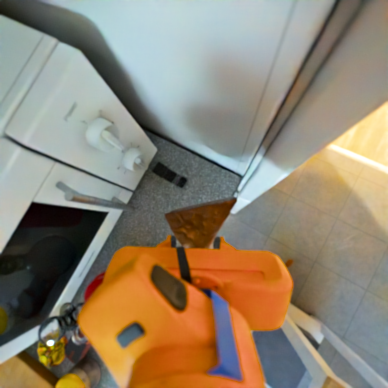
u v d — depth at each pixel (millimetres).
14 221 214
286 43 122
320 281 1152
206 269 205
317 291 1147
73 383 349
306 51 122
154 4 146
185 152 441
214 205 254
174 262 213
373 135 1222
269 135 247
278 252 1212
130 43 204
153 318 109
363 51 105
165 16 151
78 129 230
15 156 184
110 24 193
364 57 107
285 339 922
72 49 191
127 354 116
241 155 320
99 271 433
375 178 1185
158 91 268
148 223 431
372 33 96
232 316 131
